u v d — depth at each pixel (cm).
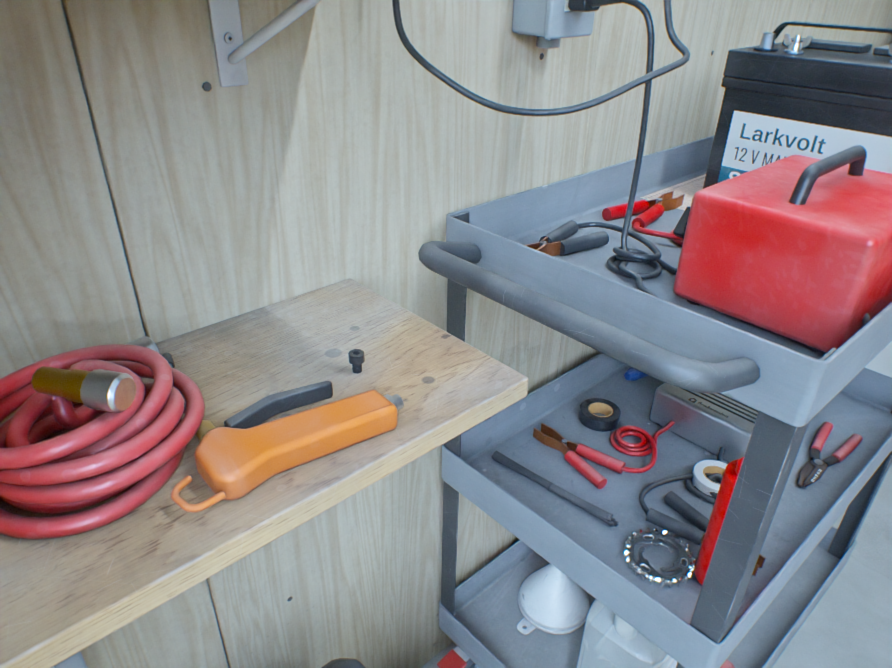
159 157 51.1
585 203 88.1
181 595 70.3
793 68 79.6
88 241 50.0
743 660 102.0
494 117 74.1
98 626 33.7
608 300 58.2
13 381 43.4
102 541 37.5
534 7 67.1
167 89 49.6
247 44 48.1
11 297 47.9
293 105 57.0
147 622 68.5
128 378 37.2
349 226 66.3
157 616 69.1
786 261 56.3
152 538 37.8
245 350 55.7
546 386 100.1
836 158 59.3
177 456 42.5
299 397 47.4
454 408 49.1
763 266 57.9
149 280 54.4
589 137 87.6
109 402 36.2
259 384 51.4
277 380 51.9
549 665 100.8
